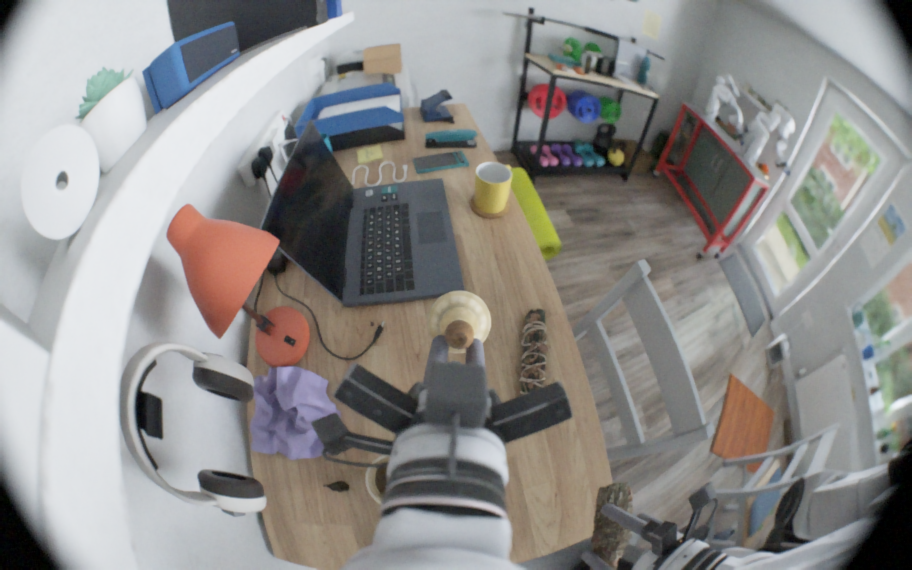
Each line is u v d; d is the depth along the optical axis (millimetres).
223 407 323
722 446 677
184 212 174
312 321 502
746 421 701
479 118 1880
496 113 1862
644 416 953
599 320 586
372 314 516
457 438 122
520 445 375
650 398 1004
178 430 181
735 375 944
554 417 141
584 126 2021
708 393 935
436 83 1607
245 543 150
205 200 380
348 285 534
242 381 201
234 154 482
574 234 1616
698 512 80
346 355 466
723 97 987
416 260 570
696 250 1564
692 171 1779
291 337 452
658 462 778
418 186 703
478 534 71
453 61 1491
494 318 515
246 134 528
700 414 266
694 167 1739
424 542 66
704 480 593
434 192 689
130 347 144
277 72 222
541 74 1620
